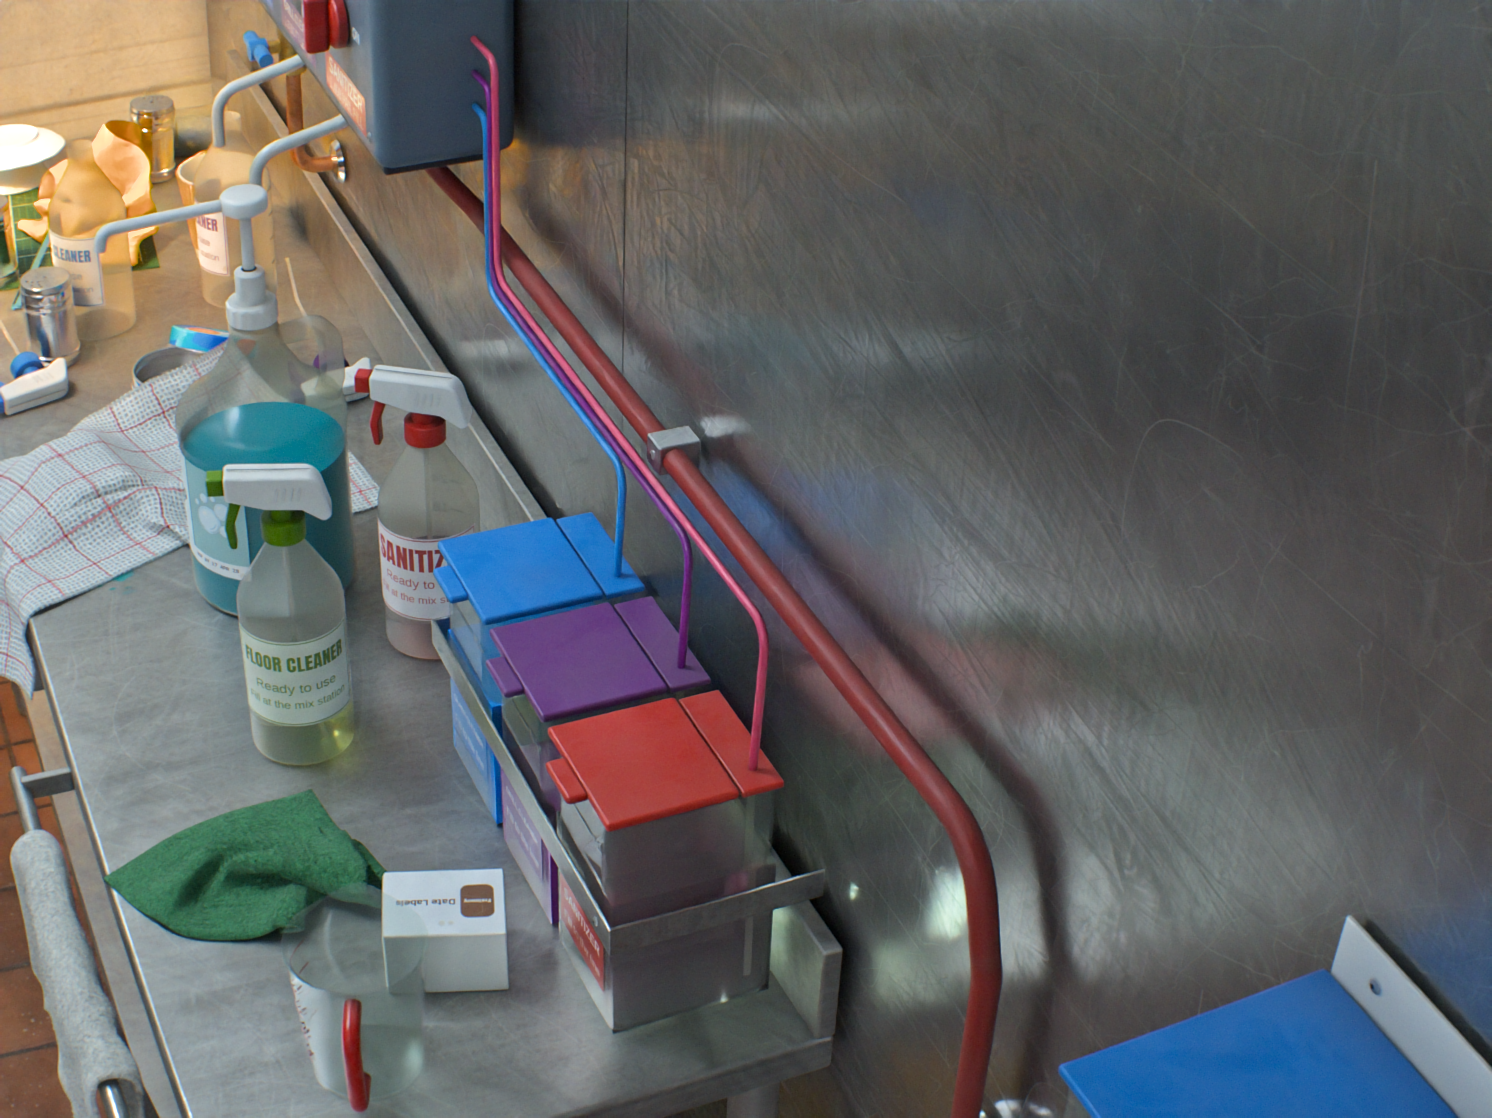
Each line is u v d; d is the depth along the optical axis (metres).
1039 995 1.296
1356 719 0.953
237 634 1.974
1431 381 0.861
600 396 1.816
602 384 1.699
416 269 2.279
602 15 1.636
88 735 1.844
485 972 1.607
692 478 1.577
